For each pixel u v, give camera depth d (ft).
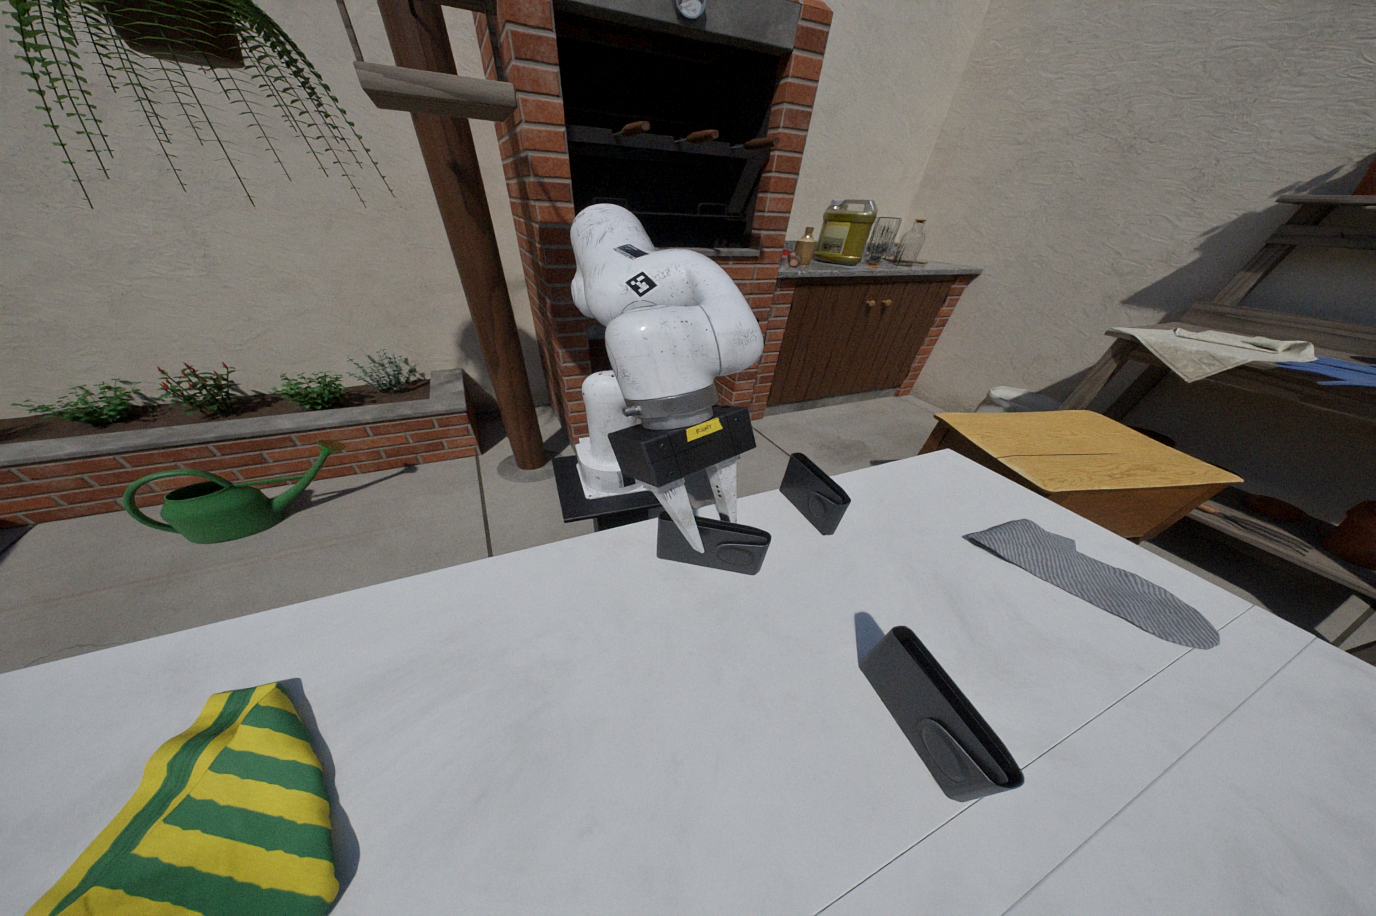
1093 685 1.199
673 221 5.656
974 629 1.343
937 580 1.516
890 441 6.512
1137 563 1.641
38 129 3.475
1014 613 1.405
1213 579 4.267
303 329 5.089
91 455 3.930
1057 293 5.757
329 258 4.739
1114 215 5.067
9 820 0.845
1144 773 1.012
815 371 6.704
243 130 3.891
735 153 4.055
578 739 1.018
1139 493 3.210
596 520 2.743
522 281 5.673
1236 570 4.395
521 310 5.920
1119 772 1.012
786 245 6.762
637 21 3.194
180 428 4.301
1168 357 3.797
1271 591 4.161
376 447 4.983
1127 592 1.491
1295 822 0.942
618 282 1.161
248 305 4.741
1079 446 3.617
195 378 5.002
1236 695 1.194
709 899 0.795
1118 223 5.054
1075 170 5.271
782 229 4.682
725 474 1.336
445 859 0.825
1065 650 1.293
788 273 5.169
